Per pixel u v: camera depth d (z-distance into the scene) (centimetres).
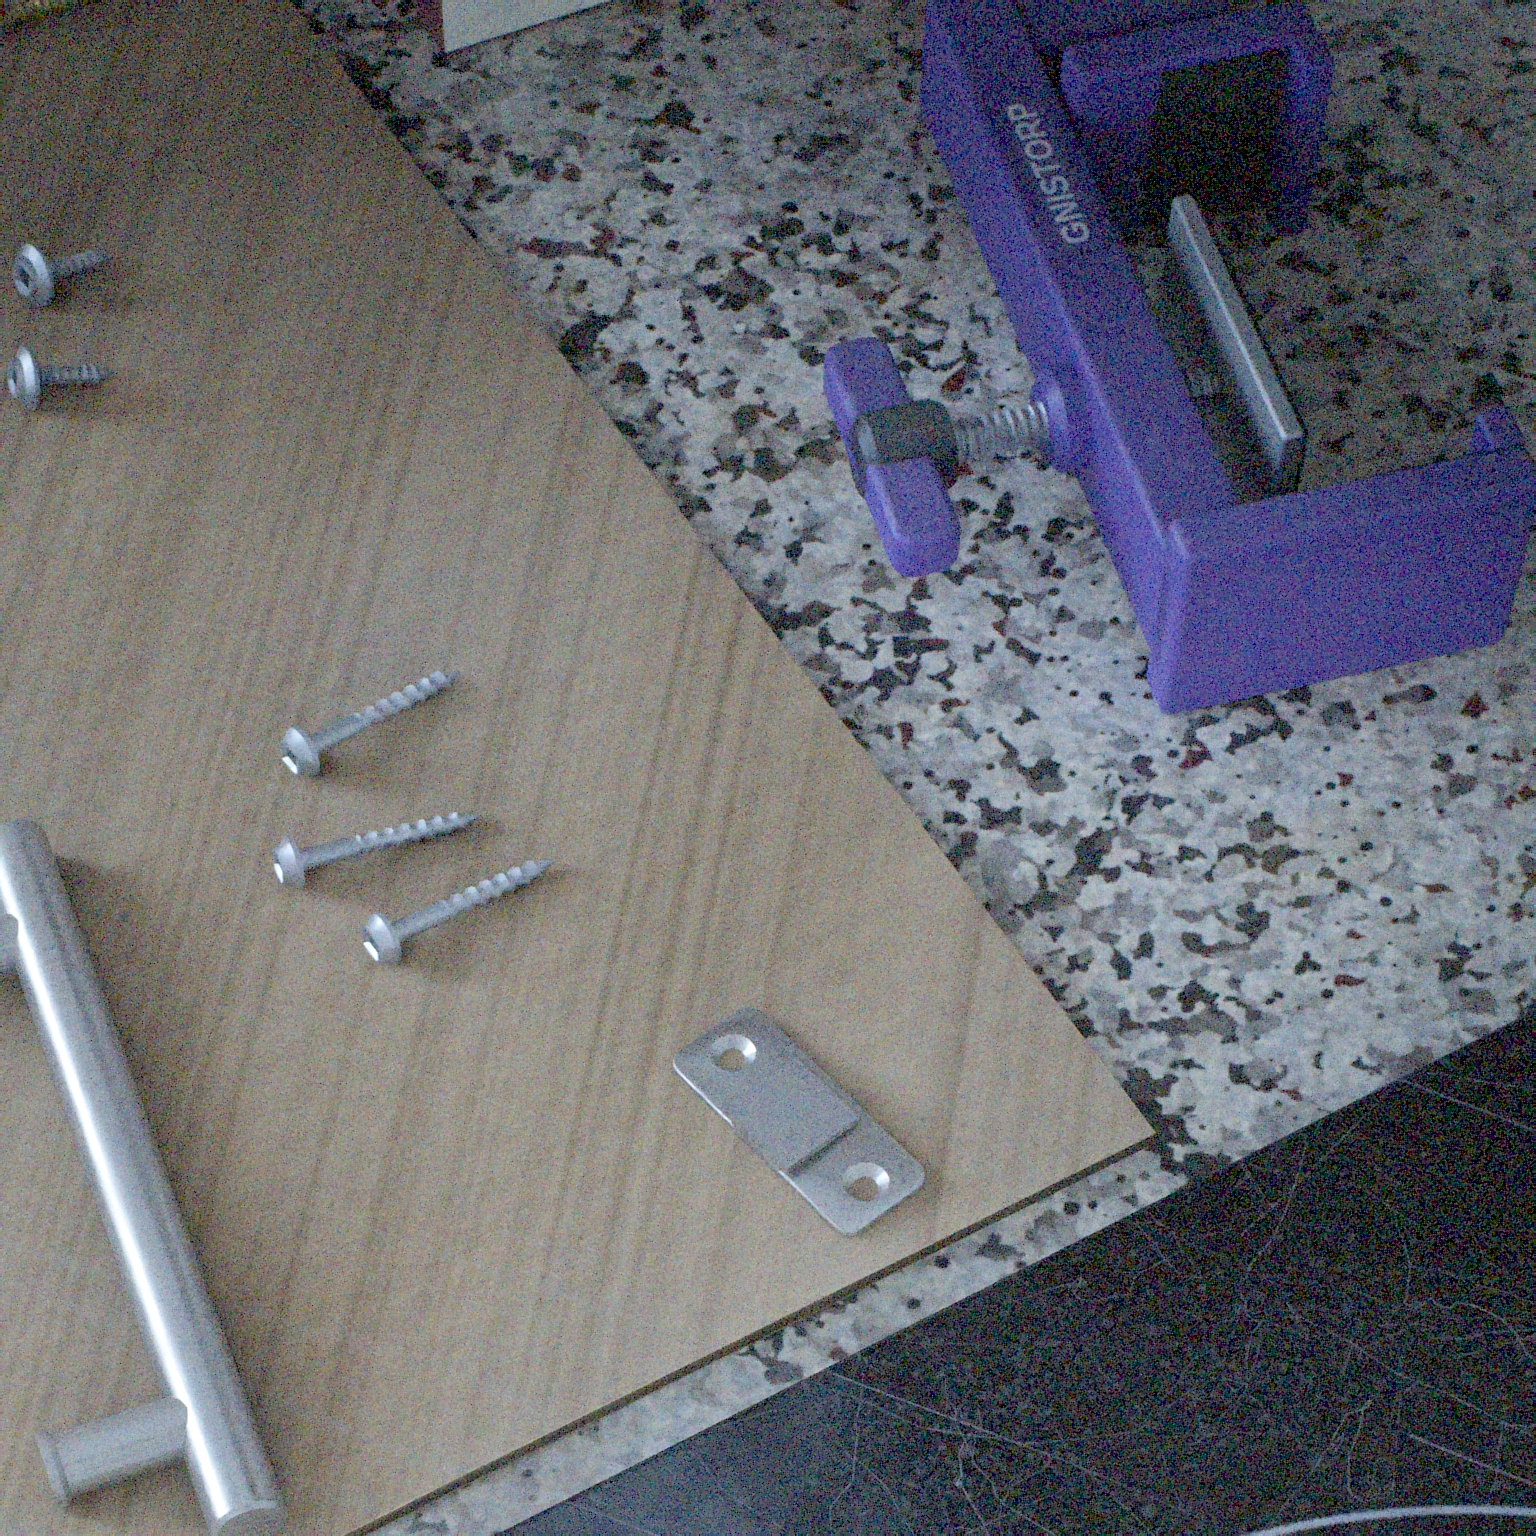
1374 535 64.9
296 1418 60.9
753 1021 64.2
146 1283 61.0
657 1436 61.1
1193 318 69.1
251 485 70.3
